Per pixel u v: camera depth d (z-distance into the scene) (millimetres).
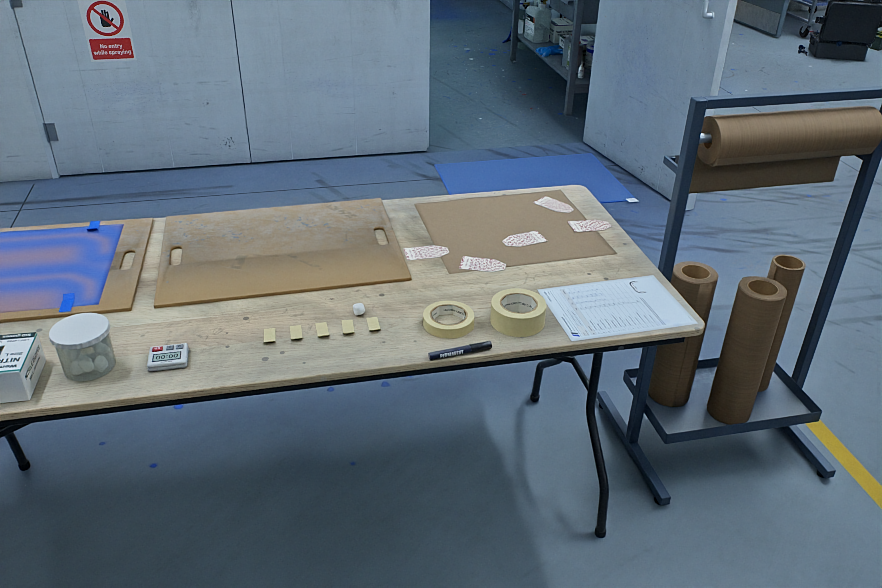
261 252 1911
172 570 2010
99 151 4014
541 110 5043
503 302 1684
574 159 4347
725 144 1824
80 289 1755
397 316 1700
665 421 2281
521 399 2606
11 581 1975
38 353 1508
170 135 4048
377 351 1592
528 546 2093
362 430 2466
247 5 3793
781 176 2047
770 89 5490
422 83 4189
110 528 2122
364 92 4147
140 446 2390
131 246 1926
